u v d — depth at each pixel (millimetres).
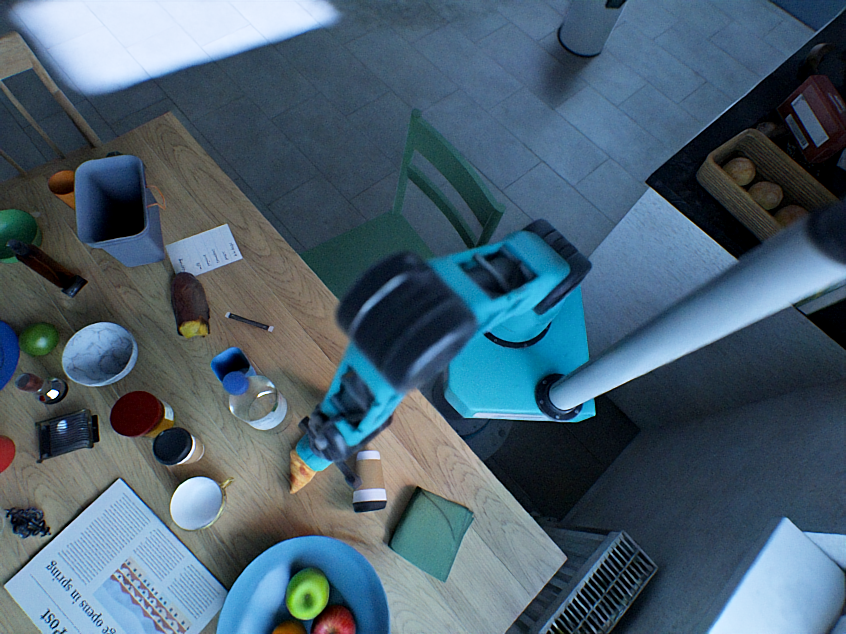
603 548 904
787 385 1115
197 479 831
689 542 938
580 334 871
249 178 2010
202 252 1043
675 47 2605
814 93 1067
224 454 888
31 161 1941
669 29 2659
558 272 575
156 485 857
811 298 911
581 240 2050
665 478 1268
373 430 558
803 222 327
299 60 2299
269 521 852
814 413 976
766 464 957
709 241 1037
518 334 809
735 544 827
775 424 1059
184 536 830
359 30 2419
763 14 2796
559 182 2162
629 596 866
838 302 960
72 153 1343
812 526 724
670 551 964
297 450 742
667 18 2695
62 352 868
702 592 790
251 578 773
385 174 2086
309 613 745
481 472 920
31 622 763
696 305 431
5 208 1039
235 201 1102
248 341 976
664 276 1199
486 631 819
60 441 853
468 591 839
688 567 875
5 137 1973
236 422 912
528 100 2343
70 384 910
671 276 1182
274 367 961
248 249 1057
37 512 813
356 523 864
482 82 2360
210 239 1058
